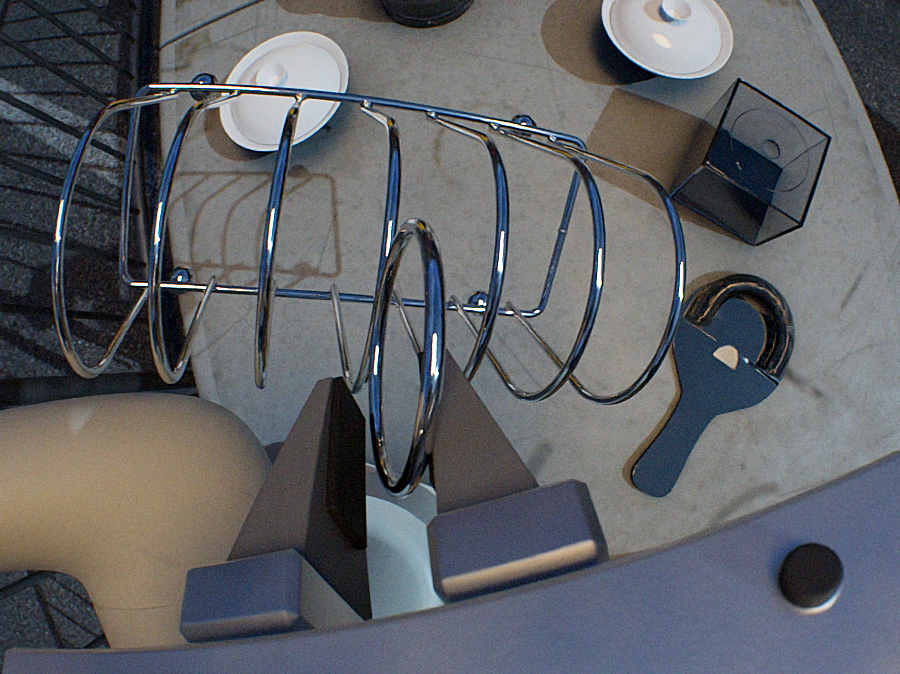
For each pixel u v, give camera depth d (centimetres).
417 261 40.7
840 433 41.2
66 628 116.4
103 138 112.7
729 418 41.1
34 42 111.0
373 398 11.8
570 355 14.4
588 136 40.5
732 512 41.3
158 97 14.1
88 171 112.9
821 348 41.0
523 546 6.3
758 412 41.1
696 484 41.3
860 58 113.0
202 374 40.8
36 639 116.6
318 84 34.9
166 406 14.9
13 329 113.9
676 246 14.5
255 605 6.4
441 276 8.1
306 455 9.1
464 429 8.7
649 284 40.8
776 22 40.2
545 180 40.6
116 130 112.7
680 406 40.6
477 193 40.6
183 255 40.5
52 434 11.5
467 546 6.5
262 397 40.9
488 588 6.2
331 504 8.7
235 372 40.8
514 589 5.3
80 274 113.7
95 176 113.0
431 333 7.8
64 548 11.3
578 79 40.3
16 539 10.1
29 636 116.6
